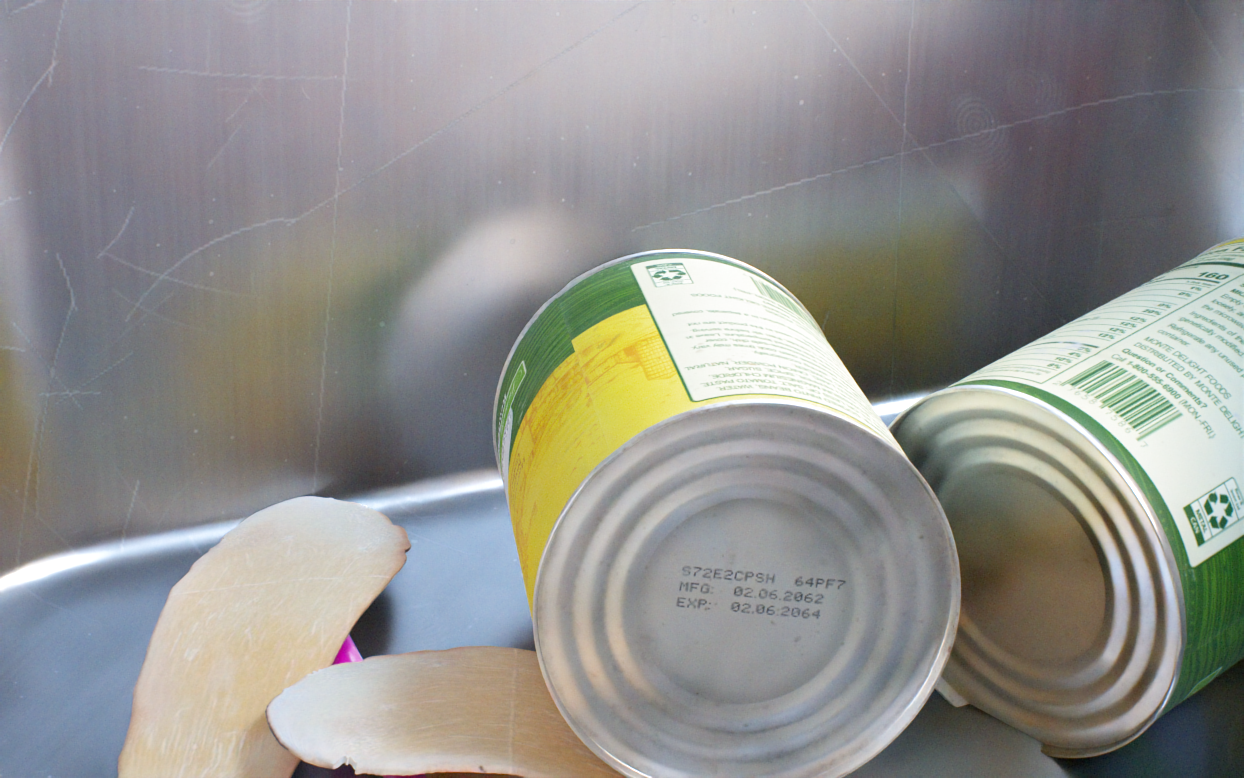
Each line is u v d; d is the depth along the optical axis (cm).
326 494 54.8
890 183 56.8
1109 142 58.5
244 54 50.0
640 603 42.1
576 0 52.2
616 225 54.7
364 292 53.1
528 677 46.5
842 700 43.1
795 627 42.6
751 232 56.0
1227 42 57.4
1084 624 45.6
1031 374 45.5
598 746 42.8
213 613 49.3
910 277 58.1
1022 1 56.1
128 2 48.7
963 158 57.3
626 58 53.1
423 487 55.5
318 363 53.4
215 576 50.8
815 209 56.4
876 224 57.1
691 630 42.4
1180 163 58.8
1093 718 46.2
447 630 51.0
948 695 48.7
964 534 47.1
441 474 55.7
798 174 55.8
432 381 54.6
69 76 48.9
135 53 49.2
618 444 41.2
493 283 54.2
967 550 47.2
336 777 46.5
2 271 49.9
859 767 46.8
